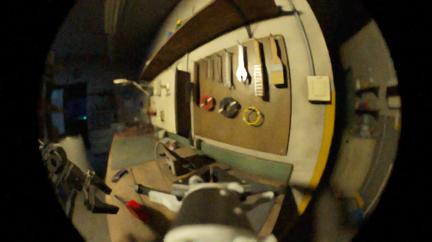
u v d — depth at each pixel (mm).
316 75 276
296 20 270
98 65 1559
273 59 340
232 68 501
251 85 448
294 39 304
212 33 541
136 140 867
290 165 348
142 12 925
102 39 1015
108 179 267
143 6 809
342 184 549
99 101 1775
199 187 74
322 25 907
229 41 512
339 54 1084
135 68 2588
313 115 301
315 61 268
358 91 642
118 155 507
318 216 484
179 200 82
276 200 268
